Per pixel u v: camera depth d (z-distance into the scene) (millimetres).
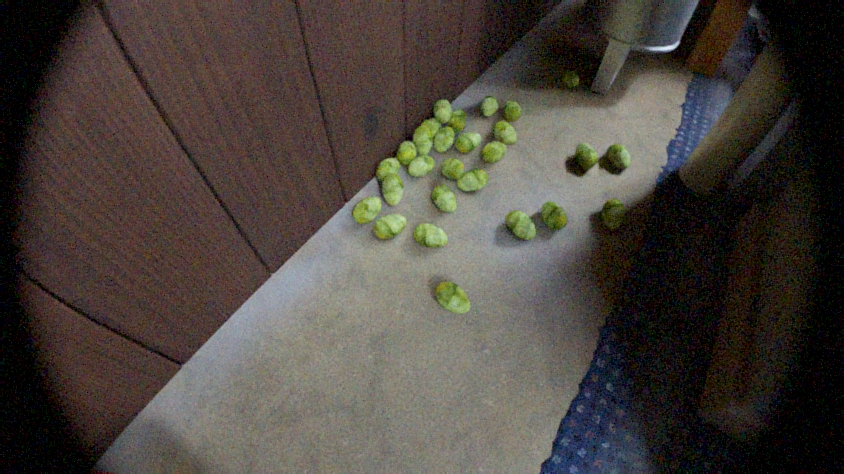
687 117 816
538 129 780
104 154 274
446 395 477
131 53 254
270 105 405
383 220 590
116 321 358
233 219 448
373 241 614
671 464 415
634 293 556
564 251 605
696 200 667
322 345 513
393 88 598
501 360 503
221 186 403
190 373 485
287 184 497
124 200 309
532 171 708
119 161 289
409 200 665
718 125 589
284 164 473
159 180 332
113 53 242
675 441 431
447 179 695
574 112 816
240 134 390
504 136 725
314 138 497
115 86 256
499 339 520
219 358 499
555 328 529
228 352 504
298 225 566
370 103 565
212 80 329
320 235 620
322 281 571
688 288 560
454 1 614
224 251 457
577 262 593
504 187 684
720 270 578
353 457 432
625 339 514
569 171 710
